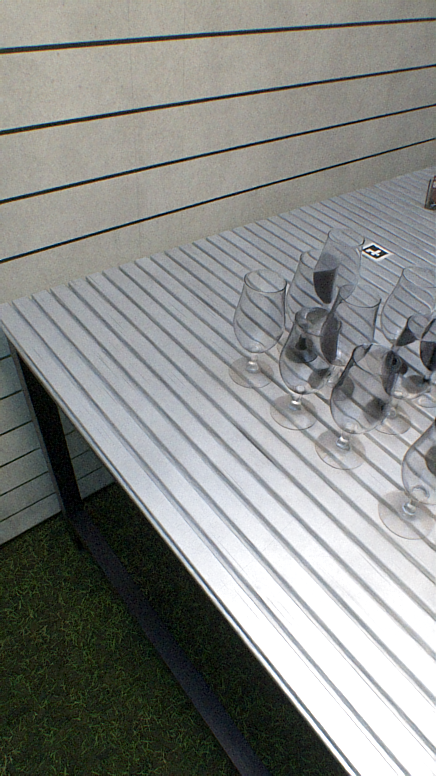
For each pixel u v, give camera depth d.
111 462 0.680
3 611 1.395
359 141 1.442
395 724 0.486
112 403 0.753
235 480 0.674
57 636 1.361
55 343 0.836
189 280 0.996
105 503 1.662
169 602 1.451
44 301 0.913
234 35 0.988
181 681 1.106
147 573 1.507
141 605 1.216
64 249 1.041
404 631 0.562
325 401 0.801
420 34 1.330
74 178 0.959
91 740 1.202
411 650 0.537
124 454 0.690
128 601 1.220
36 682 1.279
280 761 1.202
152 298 0.959
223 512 0.640
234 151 1.170
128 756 1.185
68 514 1.355
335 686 0.507
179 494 0.652
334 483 0.684
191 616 1.428
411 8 1.250
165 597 1.460
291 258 1.099
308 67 1.156
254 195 1.303
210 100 1.044
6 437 1.263
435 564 0.610
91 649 1.345
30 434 1.313
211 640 1.386
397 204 1.334
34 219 0.958
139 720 1.239
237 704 1.281
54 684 1.279
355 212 1.273
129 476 0.665
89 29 0.816
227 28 0.969
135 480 0.662
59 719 1.226
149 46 0.895
